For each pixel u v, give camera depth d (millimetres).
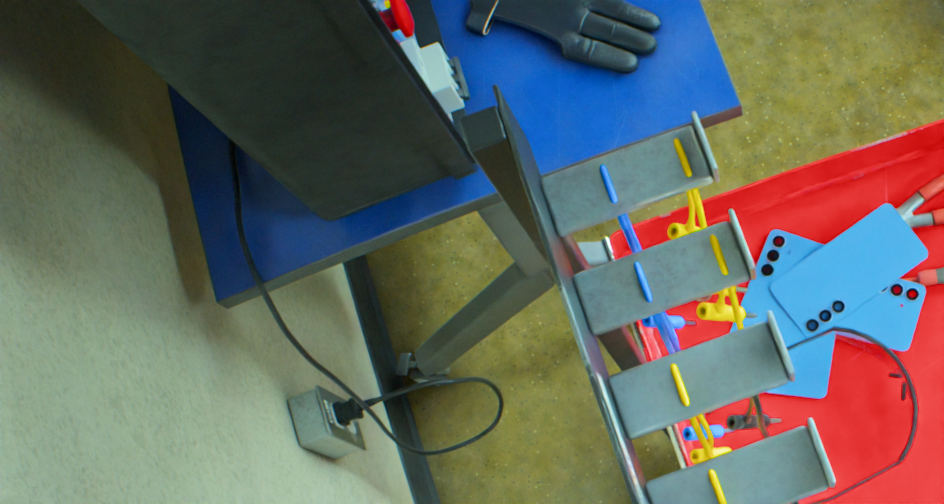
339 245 1116
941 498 1031
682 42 1142
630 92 1135
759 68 1933
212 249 1116
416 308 1880
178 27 721
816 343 1045
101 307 957
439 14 1148
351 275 1801
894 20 1945
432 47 1020
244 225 1119
